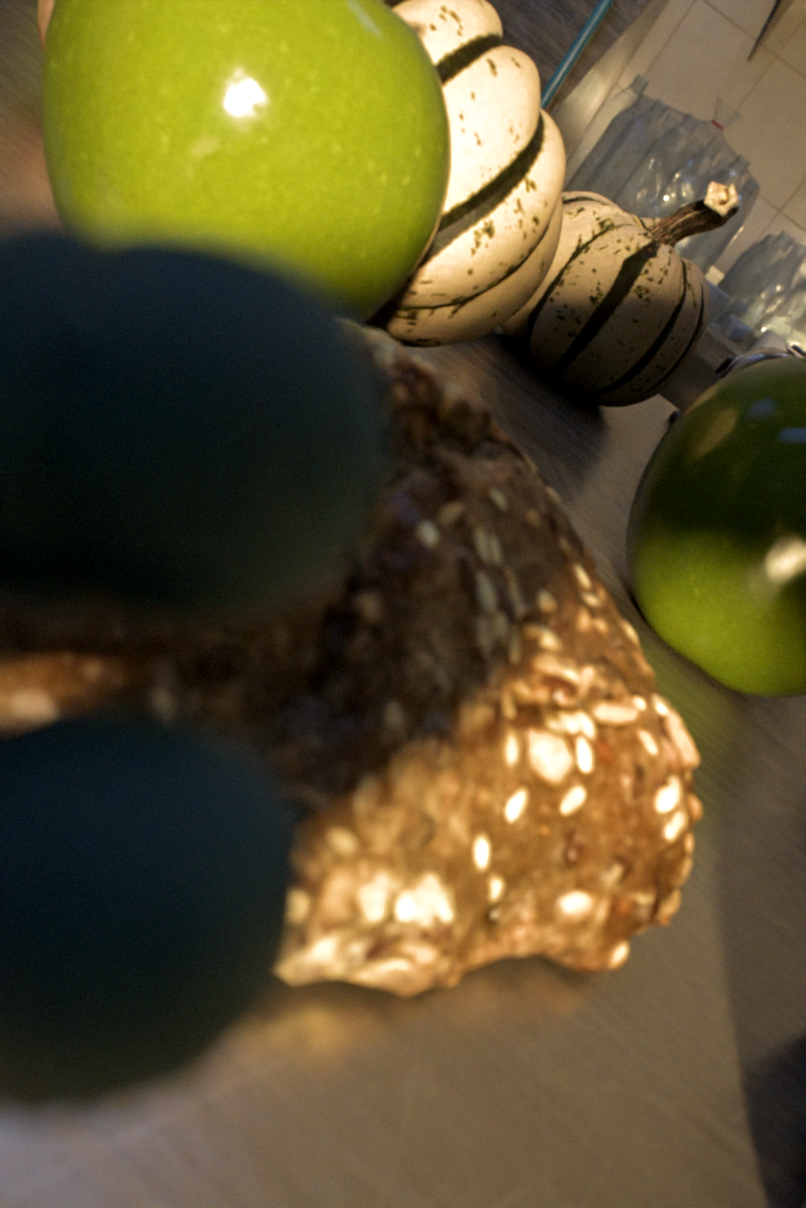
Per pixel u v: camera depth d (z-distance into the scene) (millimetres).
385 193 181
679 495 227
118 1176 75
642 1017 127
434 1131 95
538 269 279
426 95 182
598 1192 101
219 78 164
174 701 90
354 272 188
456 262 256
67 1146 75
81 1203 72
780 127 2192
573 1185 100
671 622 237
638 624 250
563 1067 112
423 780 98
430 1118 96
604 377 421
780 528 212
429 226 196
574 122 2193
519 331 434
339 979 102
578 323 409
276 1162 83
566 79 2271
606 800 120
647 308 405
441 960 101
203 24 163
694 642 236
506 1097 103
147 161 171
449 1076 101
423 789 98
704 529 221
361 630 98
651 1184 107
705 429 228
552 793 115
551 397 415
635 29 2115
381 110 174
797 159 2197
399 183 182
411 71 179
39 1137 74
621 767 122
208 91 165
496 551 113
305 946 91
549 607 121
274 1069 89
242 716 94
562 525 146
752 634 224
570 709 119
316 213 177
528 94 249
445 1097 98
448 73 242
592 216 413
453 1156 94
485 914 112
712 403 233
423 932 97
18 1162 72
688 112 2237
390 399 113
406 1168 90
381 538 104
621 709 123
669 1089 120
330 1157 86
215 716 92
